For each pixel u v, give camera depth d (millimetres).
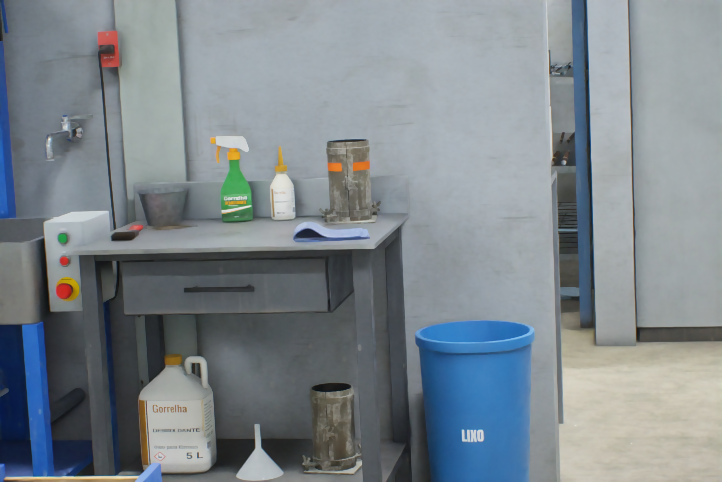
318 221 4144
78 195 4427
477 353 3918
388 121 4253
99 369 3876
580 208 6533
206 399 4044
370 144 4270
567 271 8038
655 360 5929
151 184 4322
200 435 4030
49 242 3899
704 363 5842
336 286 3847
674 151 6128
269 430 4431
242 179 4199
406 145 4254
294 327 4377
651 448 4753
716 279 6170
